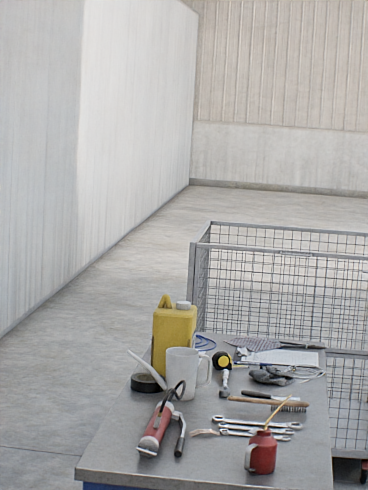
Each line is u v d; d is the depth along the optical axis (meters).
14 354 6.650
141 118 12.443
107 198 10.650
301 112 17.911
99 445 2.801
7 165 6.880
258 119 18.013
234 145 18.144
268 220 14.130
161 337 3.421
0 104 6.587
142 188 12.983
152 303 8.449
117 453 2.749
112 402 5.793
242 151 18.144
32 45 7.223
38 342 6.992
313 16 17.599
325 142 17.931
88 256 9.901
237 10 17.750
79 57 8.772
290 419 3.121
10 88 6.780
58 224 8.534
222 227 13.164
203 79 18.028
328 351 4.632
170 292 8.931
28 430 5.231
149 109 13.025
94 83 9.500
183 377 3.226
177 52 15.333
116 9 10.241
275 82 17.880
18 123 7.057
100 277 9.409
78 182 9.179
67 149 8.633
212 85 18.014
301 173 18.076
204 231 5.060
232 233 12.687
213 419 3.047
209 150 18.215
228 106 18.056
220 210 14.918
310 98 17.845
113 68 10.369
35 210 7.736
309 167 18.041
